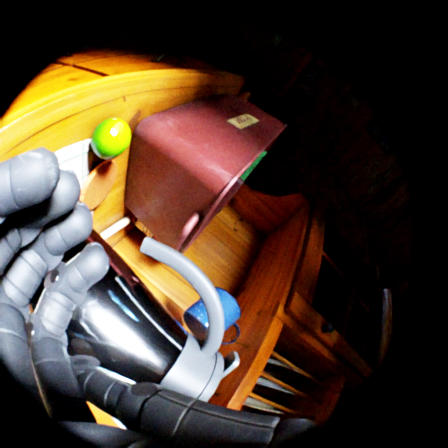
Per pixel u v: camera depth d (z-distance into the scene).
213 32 1.069
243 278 0.751
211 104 0.381
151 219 0.444
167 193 0.349
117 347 0.124
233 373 0.336
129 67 0.264
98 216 0.416
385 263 1.333
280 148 1.494
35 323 0.076
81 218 0.089
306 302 0.383
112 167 0.316
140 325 0.140
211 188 0.279
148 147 0.304
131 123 0.284
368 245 1.523
